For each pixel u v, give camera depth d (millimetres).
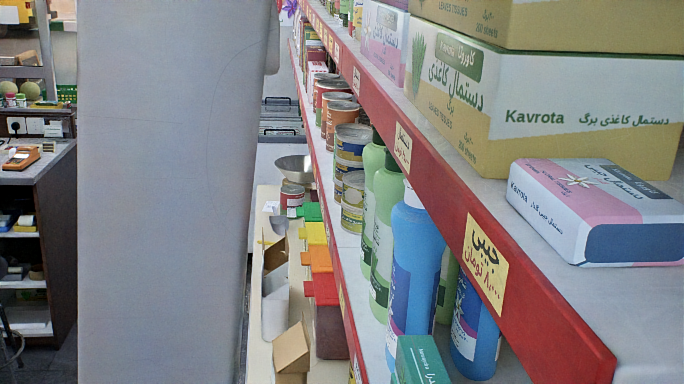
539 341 223
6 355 2520
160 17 198
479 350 633
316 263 1729
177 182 219
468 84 367
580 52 324
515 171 296
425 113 472
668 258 246
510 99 327
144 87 205
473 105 358
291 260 2125
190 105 209
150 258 228
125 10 196
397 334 626
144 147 213
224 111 211
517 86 325
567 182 269
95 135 209
